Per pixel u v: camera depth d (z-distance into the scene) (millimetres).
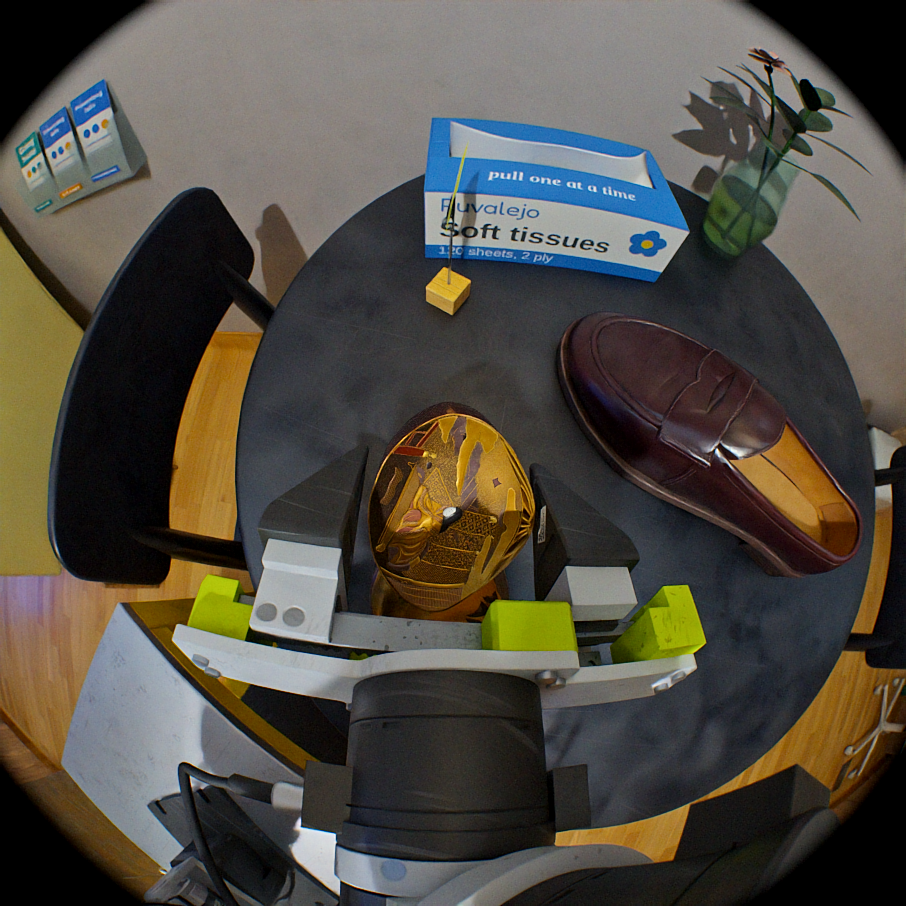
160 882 97
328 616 105
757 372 319
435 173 263
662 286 337
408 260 332
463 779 69
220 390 1084
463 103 369
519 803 67
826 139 206
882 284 364
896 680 773
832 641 250
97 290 765
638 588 269
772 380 318
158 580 356
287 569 112
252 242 655
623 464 281
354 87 347
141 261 307
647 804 219
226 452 1039
